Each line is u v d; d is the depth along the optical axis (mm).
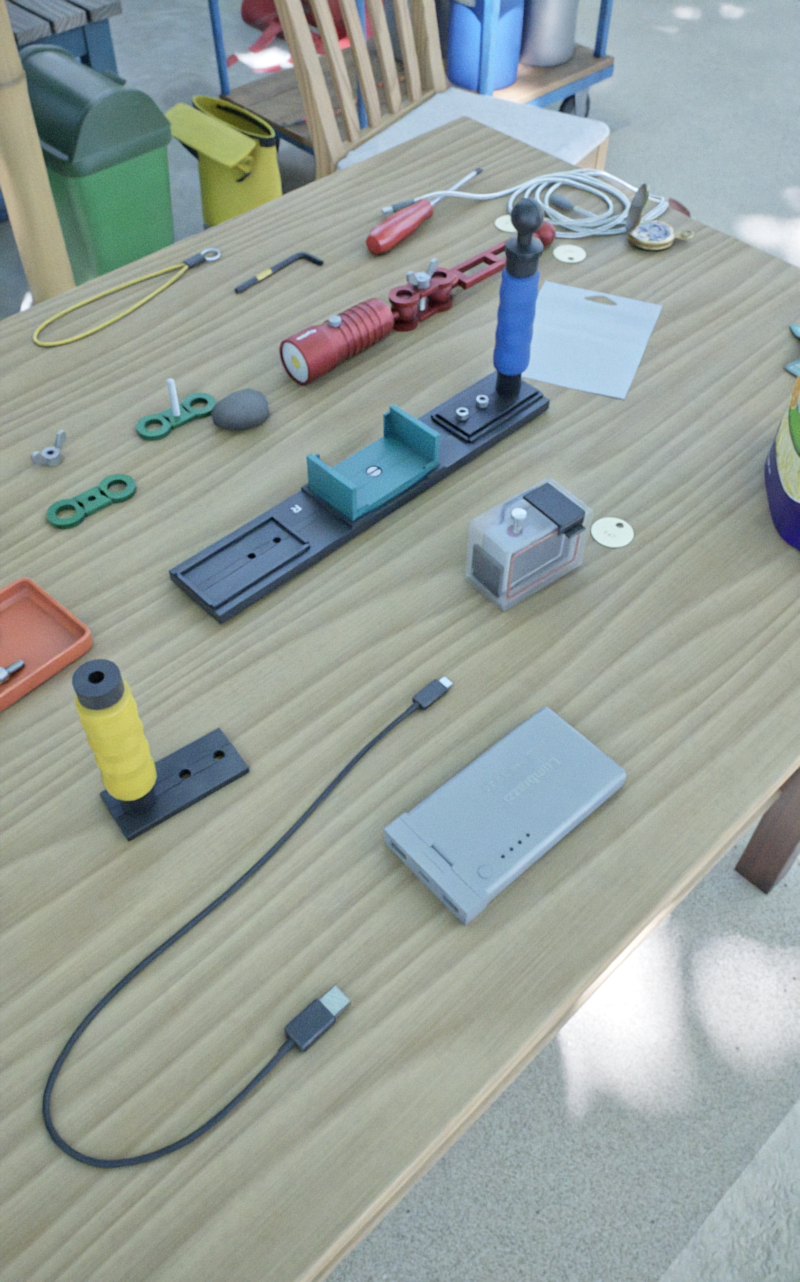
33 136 1831
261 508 819
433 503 823
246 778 659
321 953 586
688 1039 1351
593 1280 1176
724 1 3641
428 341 962
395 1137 525
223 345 956
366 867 620
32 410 894
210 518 811
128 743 577
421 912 602
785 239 2613
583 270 1039
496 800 631
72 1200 506
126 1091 539
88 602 754
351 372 932
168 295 1008
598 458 858
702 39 3421
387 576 772
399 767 665
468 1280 1176
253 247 1064
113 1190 509
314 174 2814
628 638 735
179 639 732
